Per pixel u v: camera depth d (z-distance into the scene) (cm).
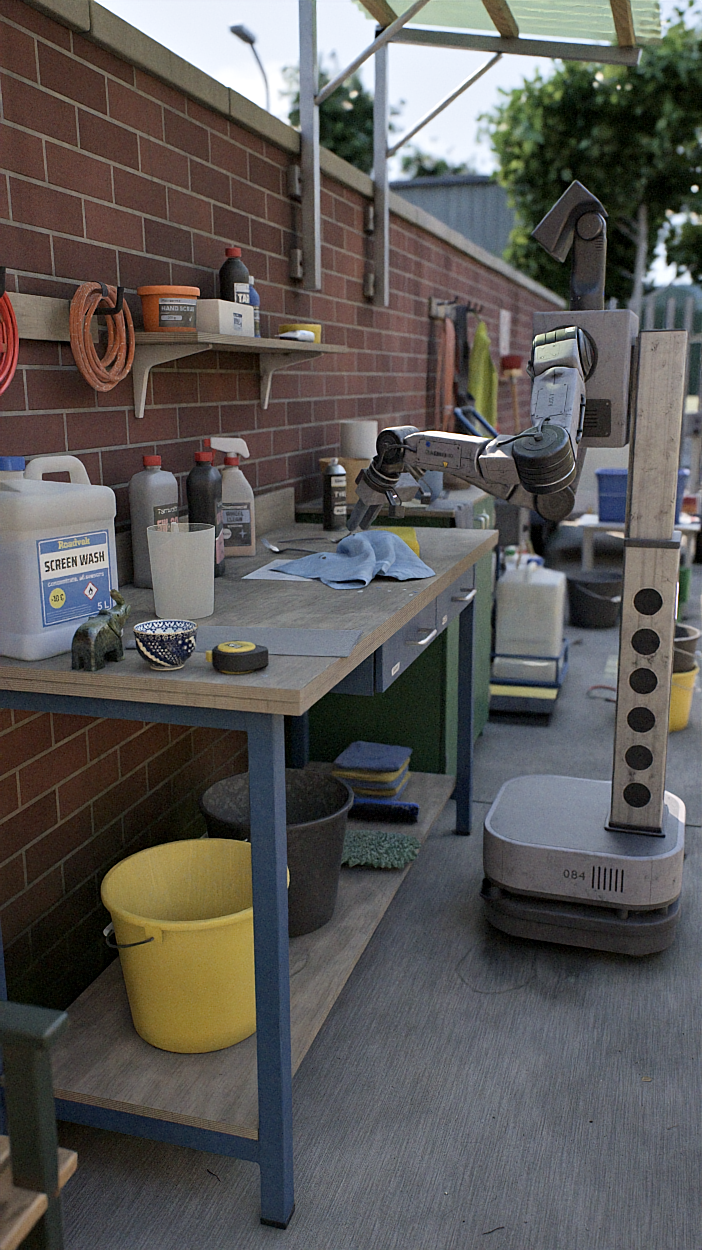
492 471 184.5
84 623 146.8
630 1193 167.2
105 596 160.7
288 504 292.3
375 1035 206.6
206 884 196.5
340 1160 174.1
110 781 213.2
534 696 395.5
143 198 212.0
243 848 194.1
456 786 294.0
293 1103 187.6
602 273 218.3
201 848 195.7
